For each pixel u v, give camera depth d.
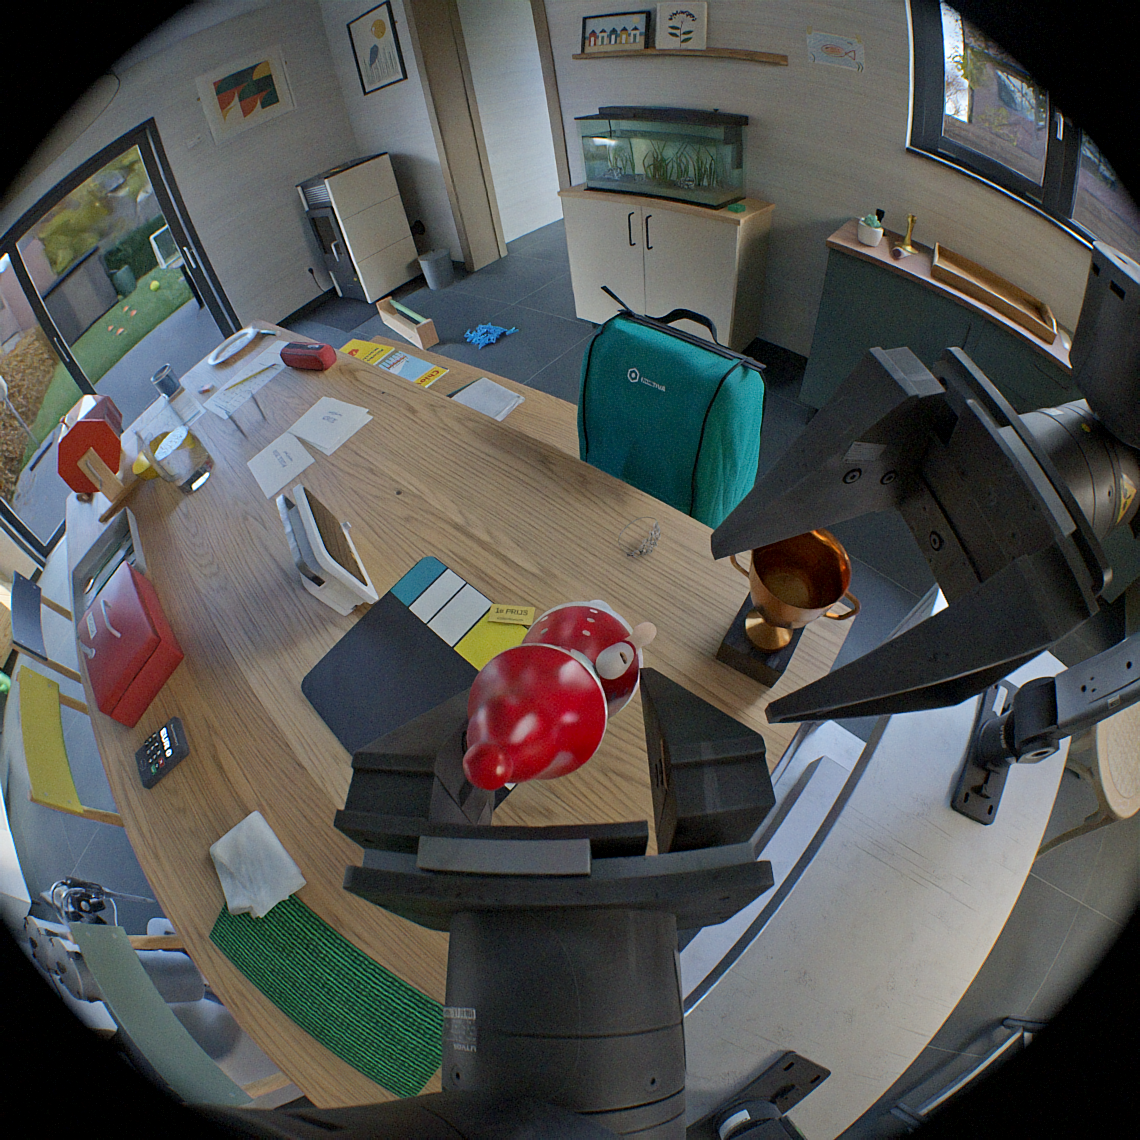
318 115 2.046
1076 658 1.028
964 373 0.120
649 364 0.663
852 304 1.210
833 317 1.294
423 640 0.584
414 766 0.117
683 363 0.635
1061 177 0.517
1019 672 0.438
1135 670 0.183
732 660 0.507
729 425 0.634
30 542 1.886
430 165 2.313
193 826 0.454
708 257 1.524
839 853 0.383
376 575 0.649
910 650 0.109
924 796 0.393
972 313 0.918
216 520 0.768
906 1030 0.228
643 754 0.482
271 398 0.976
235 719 0.543
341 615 0.619
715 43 0.968
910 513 0.168
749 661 0.485
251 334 1.223
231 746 0.521
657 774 0.144
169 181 1.578
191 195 1.770
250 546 0.716
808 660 0.513
